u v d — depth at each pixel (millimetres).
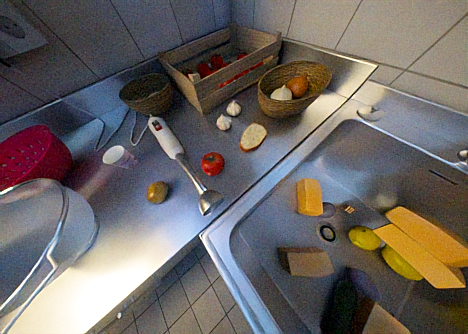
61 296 226
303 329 311
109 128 453
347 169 469
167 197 300
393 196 396
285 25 427
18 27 277
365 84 352
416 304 334
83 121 472
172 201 294
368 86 349
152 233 264
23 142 351
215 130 392
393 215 363
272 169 304
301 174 575
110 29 378
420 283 359
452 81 254
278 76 420
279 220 492
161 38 466
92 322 205
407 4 243
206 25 528
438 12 225
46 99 389
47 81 367
